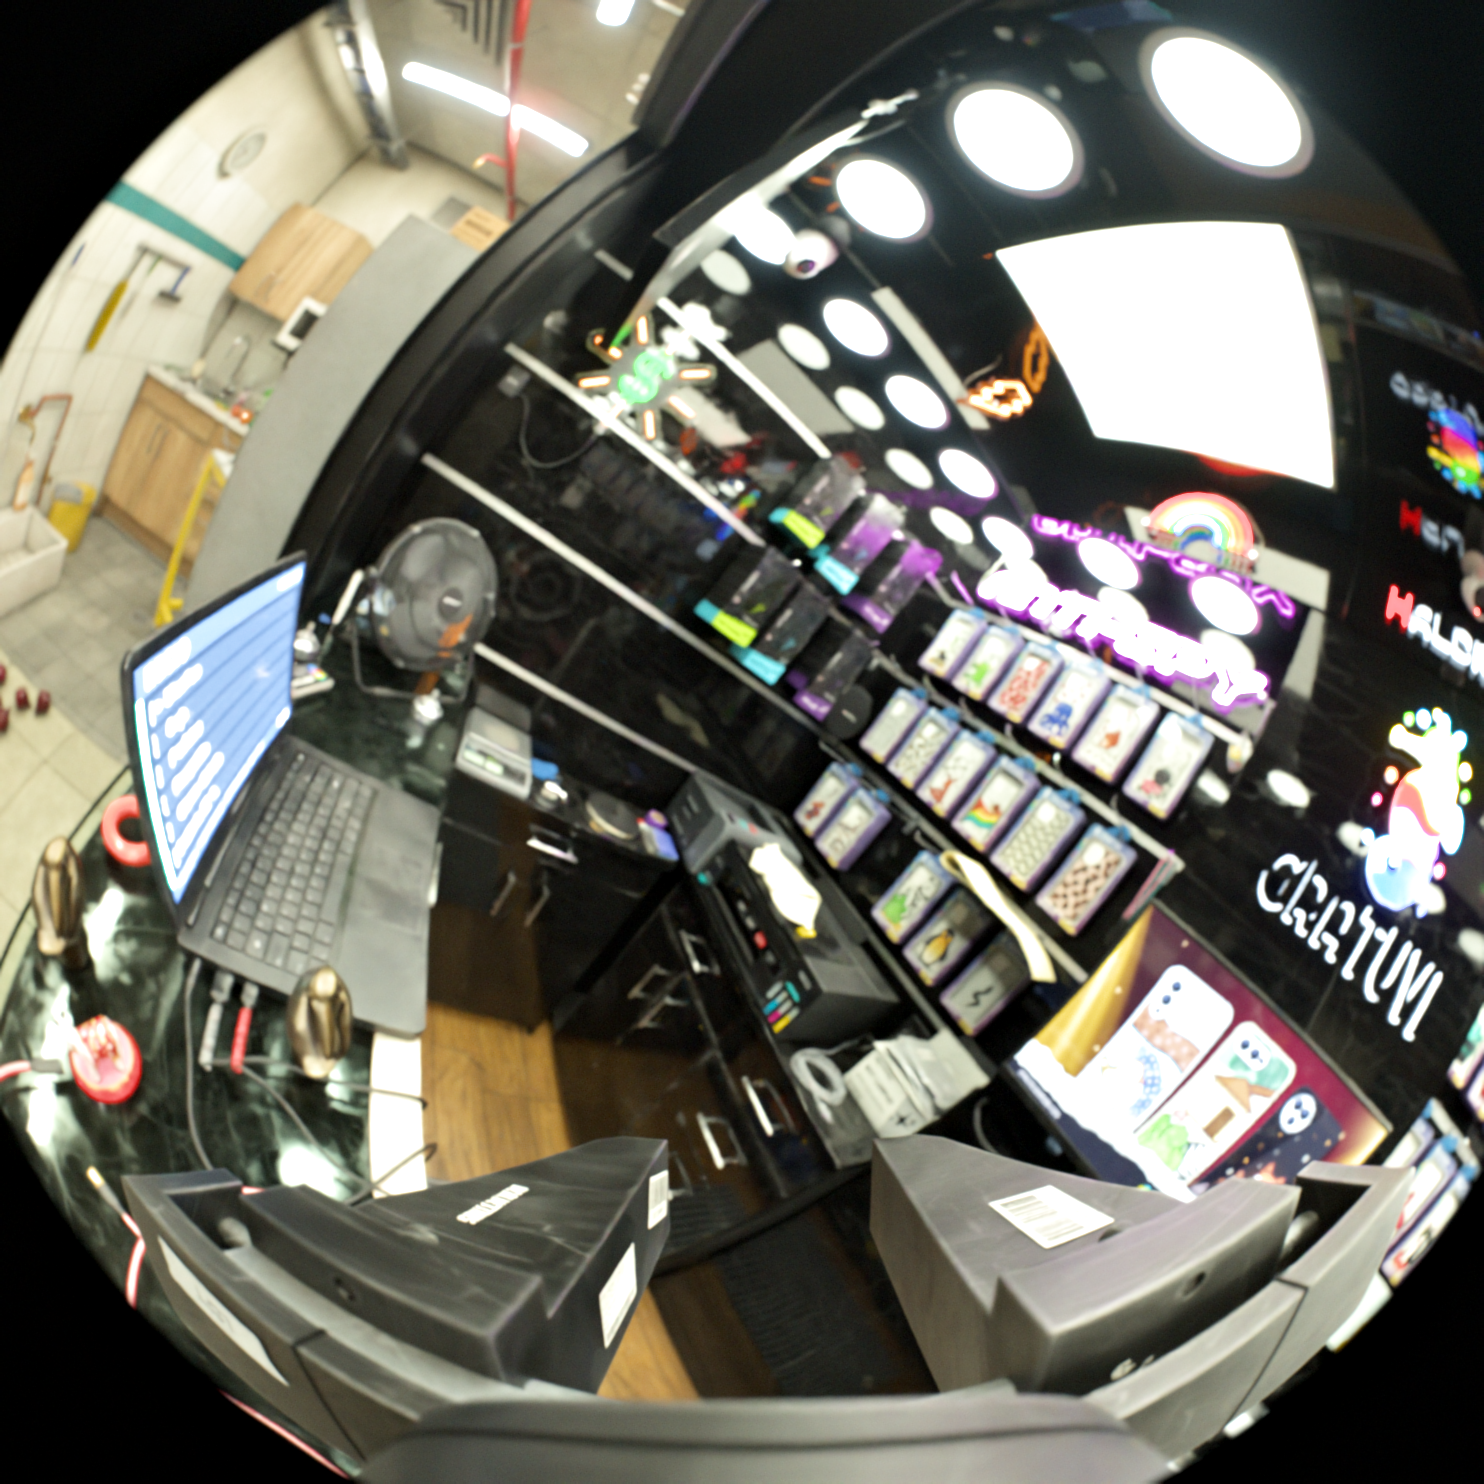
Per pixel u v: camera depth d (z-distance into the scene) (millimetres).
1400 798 324
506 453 899
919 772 1284
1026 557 1360
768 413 1072
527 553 1016
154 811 163
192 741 212
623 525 1074
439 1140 877
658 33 426
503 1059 1259
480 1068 1174
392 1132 234
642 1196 67
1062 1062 555
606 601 1138
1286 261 202
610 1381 477
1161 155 164
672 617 1220
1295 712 531
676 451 1041
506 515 960
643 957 1247
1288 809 499
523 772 1057
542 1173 65
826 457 1139
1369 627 430
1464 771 217
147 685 147
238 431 1262
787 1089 769
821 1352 496
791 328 984
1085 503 1029
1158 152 162
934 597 1501
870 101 315
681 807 1382
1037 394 971
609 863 1210
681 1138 873
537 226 537
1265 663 738
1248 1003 389
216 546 758
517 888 1136
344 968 304
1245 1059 356
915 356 895
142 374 714
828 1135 687
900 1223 61
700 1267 774
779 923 976
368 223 1282
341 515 645
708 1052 949
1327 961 360
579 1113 1126
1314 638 525
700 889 1207
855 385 1108
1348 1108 193
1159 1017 480
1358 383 247
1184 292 419
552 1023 1528
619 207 616
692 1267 784
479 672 1085
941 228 513
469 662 876
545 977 1299
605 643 1182
